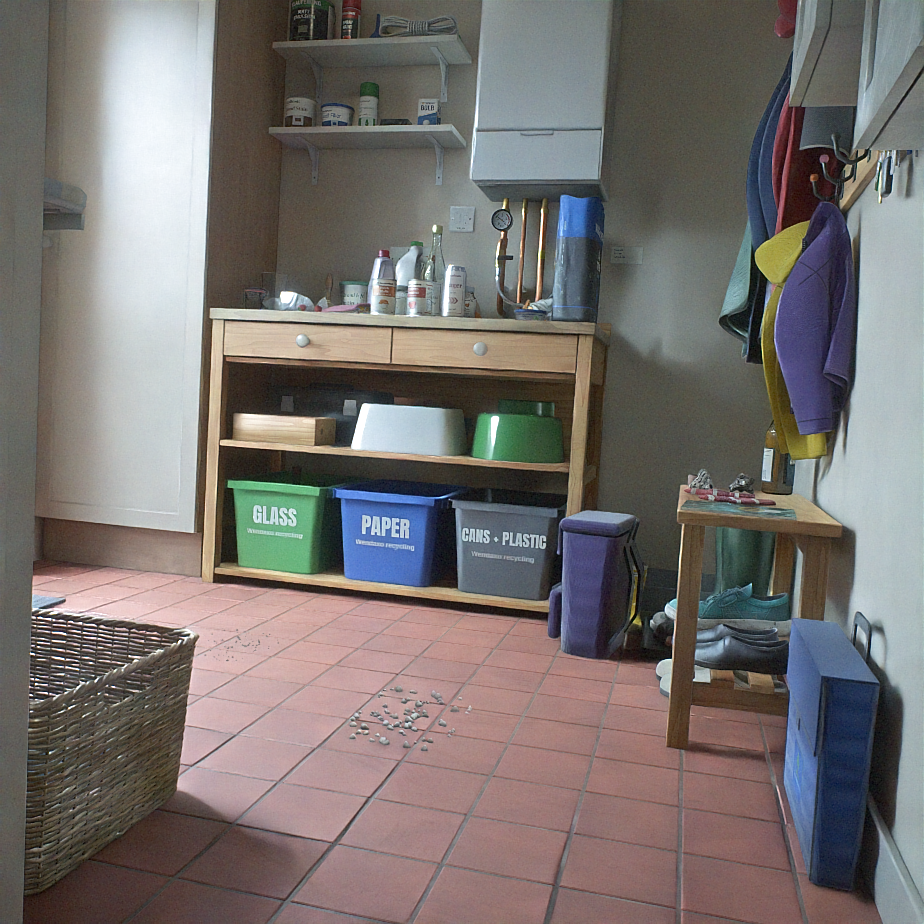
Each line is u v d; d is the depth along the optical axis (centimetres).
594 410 300.7
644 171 297.5
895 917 109.2
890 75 97.6
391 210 319.6
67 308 297.1
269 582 294.9
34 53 83.8
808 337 178.1
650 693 203.4
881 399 147.3
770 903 118.5
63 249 296.3
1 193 79.4
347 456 328.5
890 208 152.1
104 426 296.0
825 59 132.8
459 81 311.2
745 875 125.3
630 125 297.9
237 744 160.2
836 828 122.3
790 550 213.2
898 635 124.2
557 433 271.0
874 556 143.3
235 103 293.8
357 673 204.9
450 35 290.9
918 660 113.3
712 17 289.9
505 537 267.9
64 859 113.5
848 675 122.4
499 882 119.6
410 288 270.2
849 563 163.6
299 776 148.5
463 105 311.3
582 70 271.5
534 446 265.1
